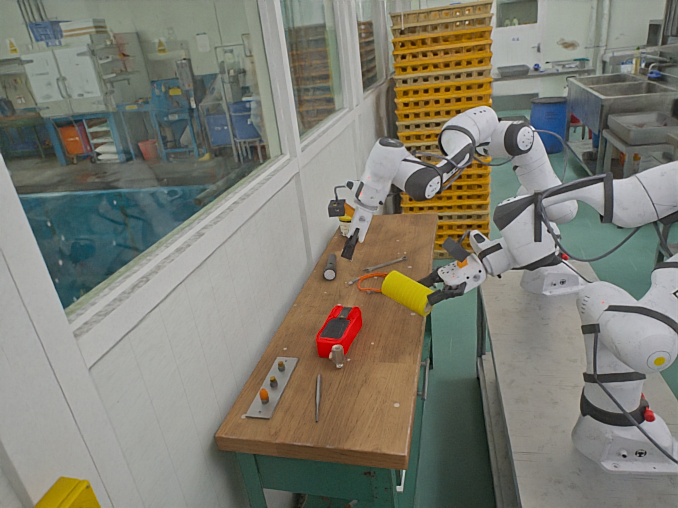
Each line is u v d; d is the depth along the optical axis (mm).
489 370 2134
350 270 1726
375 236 1982
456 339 2620
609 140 3725
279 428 1062
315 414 1088
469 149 1393
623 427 1069
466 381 2308
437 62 2969
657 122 3699
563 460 1130
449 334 2669
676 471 1060
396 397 1107
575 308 1687
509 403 1315
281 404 1131
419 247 1834
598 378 1049
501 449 1740
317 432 1038
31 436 646
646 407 1075
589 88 4349
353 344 1314
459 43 2898
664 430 1085
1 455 616
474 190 3252
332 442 1007
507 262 1244
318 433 1035
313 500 1582
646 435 975
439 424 2082
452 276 1259
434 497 1765
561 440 1182
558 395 1320
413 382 1146
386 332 1348
